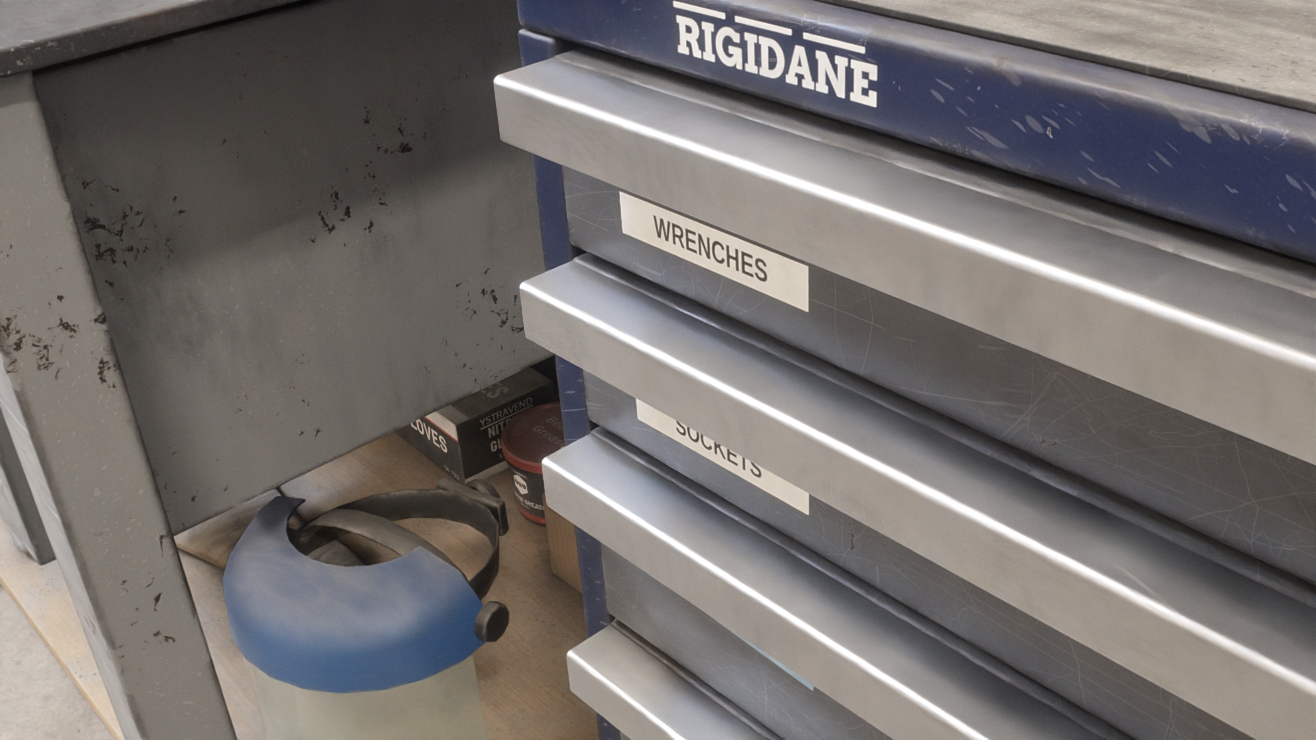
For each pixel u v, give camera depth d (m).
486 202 0.945
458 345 0.974
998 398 0.371
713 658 0.545
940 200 0.344
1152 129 0.307
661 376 0.447
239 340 0.849
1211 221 0.305
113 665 0.694
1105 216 0.329
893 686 0.417
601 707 0.583
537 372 1.516
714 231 0.437
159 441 0.835
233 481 0.883
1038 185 0.348
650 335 0.455
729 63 0.406
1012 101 0.334
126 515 0.666
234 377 0.856
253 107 0.799
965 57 0.341
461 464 1.457
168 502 0.855
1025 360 0.358
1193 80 0.308
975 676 0.417
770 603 0.453
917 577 0.427
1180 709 0.364
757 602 0.456
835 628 0.440
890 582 0.439
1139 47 0.326
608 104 0.422
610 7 0.439
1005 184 0.350
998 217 0.333
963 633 0.421
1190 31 0.335
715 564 0.472
